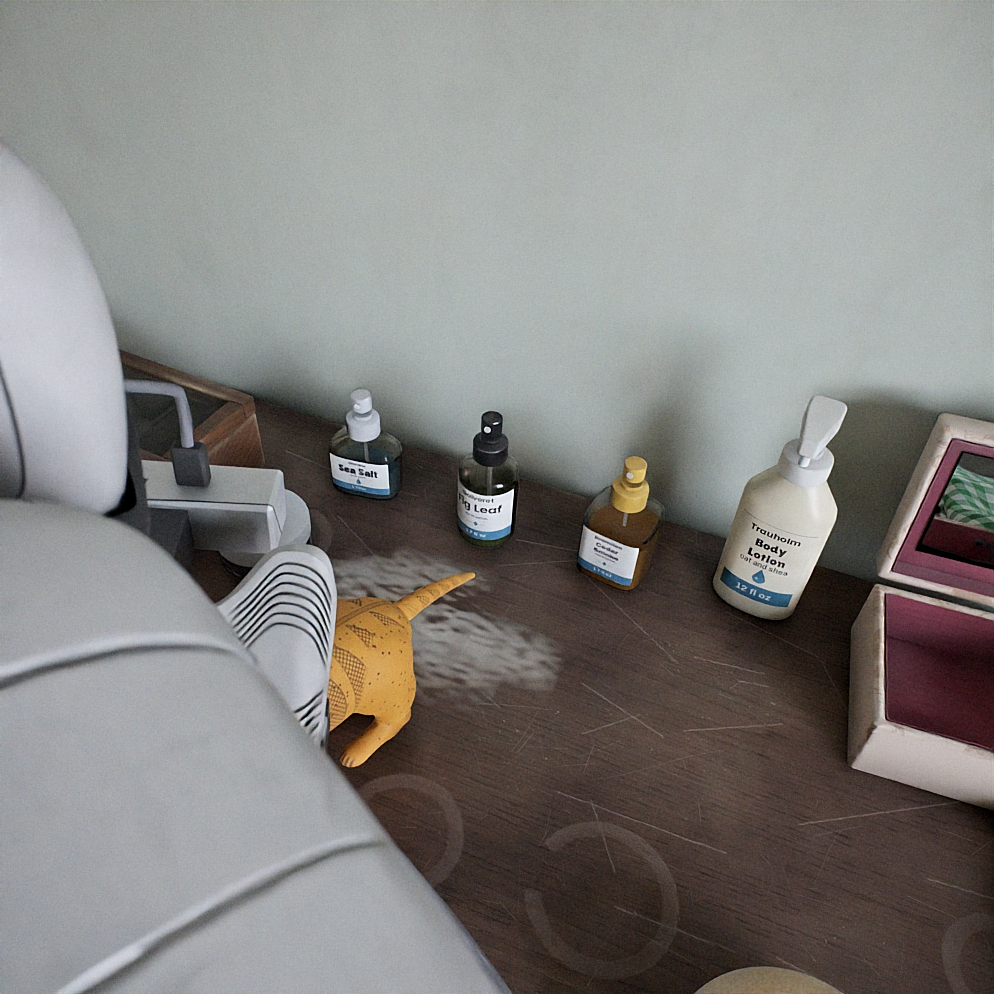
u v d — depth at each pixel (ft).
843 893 1.569
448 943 0.259
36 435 0.425
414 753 1.739
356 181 2.036
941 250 1.647
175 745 0.242
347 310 2.306
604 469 2.327
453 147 1.888
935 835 1.658
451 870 1.569
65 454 0.450
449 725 1.789
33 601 0.258
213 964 0.200
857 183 1.626
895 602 1.902
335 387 2.514
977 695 1.870
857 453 2.002
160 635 0.278
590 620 2.010
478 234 2.005
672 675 1.905
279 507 1.090
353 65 1.852
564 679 1.885
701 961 1.473
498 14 1.673
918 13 1.423
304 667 0.874
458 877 1.560
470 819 1.642
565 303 2.037
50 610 0.258
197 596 0.326
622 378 2.114
